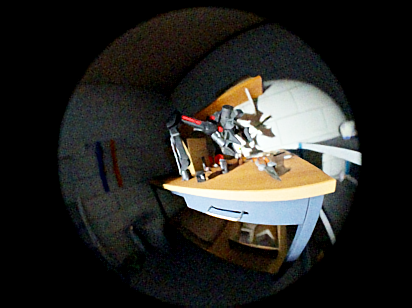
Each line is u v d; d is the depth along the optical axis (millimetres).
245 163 456
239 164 473
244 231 486
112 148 567
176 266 414
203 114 718
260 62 435
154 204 884
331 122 230
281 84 416
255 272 255
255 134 664
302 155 410
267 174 222
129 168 750
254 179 223
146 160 934
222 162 375
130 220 595
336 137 193
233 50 510
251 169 320
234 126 363
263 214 170
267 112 560
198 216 831
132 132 826
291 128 474
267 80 472
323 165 334
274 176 176
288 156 268
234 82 454
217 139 499
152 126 1064
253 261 271
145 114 986
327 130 273
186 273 345
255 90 475
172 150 667
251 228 535
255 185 189
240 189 196
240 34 362
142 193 808
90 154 397
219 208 258
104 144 539
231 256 360
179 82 1085
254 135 671
